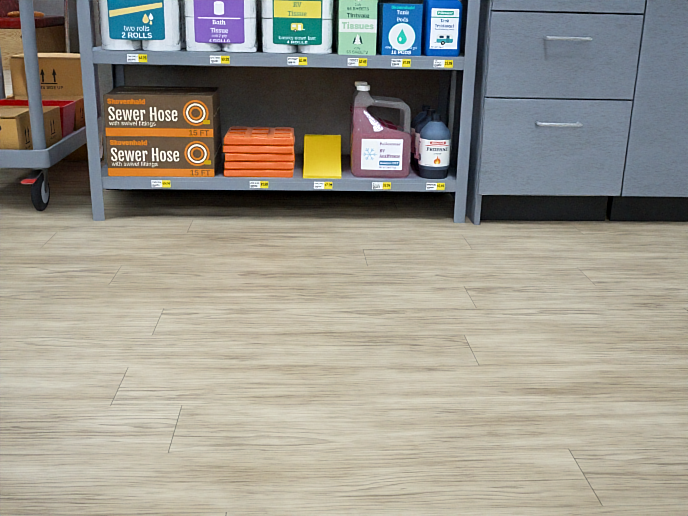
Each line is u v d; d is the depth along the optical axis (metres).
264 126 2.849
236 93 2.807
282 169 2.497
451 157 2.912
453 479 1.183
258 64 2.371
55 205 2.656
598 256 2.249
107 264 2.089
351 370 1.524
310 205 2.731
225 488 1.149
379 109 2.853
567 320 1.789
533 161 2.459
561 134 2.437
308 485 1.161
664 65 2.389
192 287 1.938
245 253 2.204
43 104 3.070
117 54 2.340
